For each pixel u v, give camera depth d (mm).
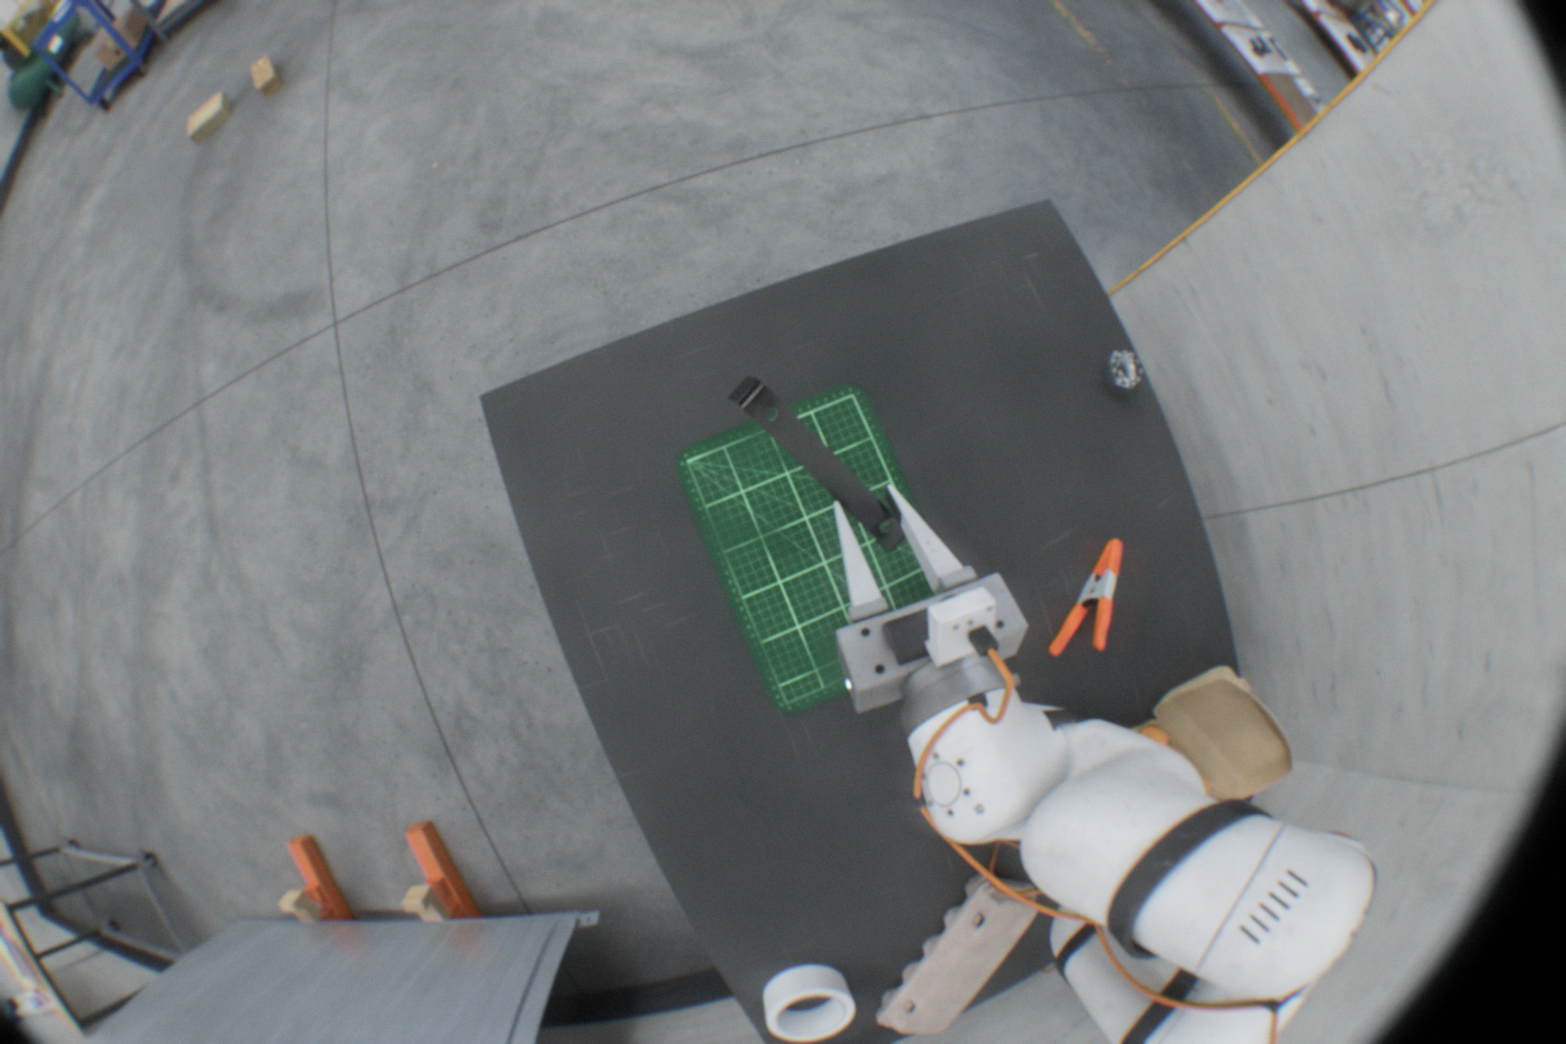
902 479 593
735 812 514
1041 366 626
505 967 709
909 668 338
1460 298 251
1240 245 670
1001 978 432
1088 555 571
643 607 568
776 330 637
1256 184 585
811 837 505
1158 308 930
